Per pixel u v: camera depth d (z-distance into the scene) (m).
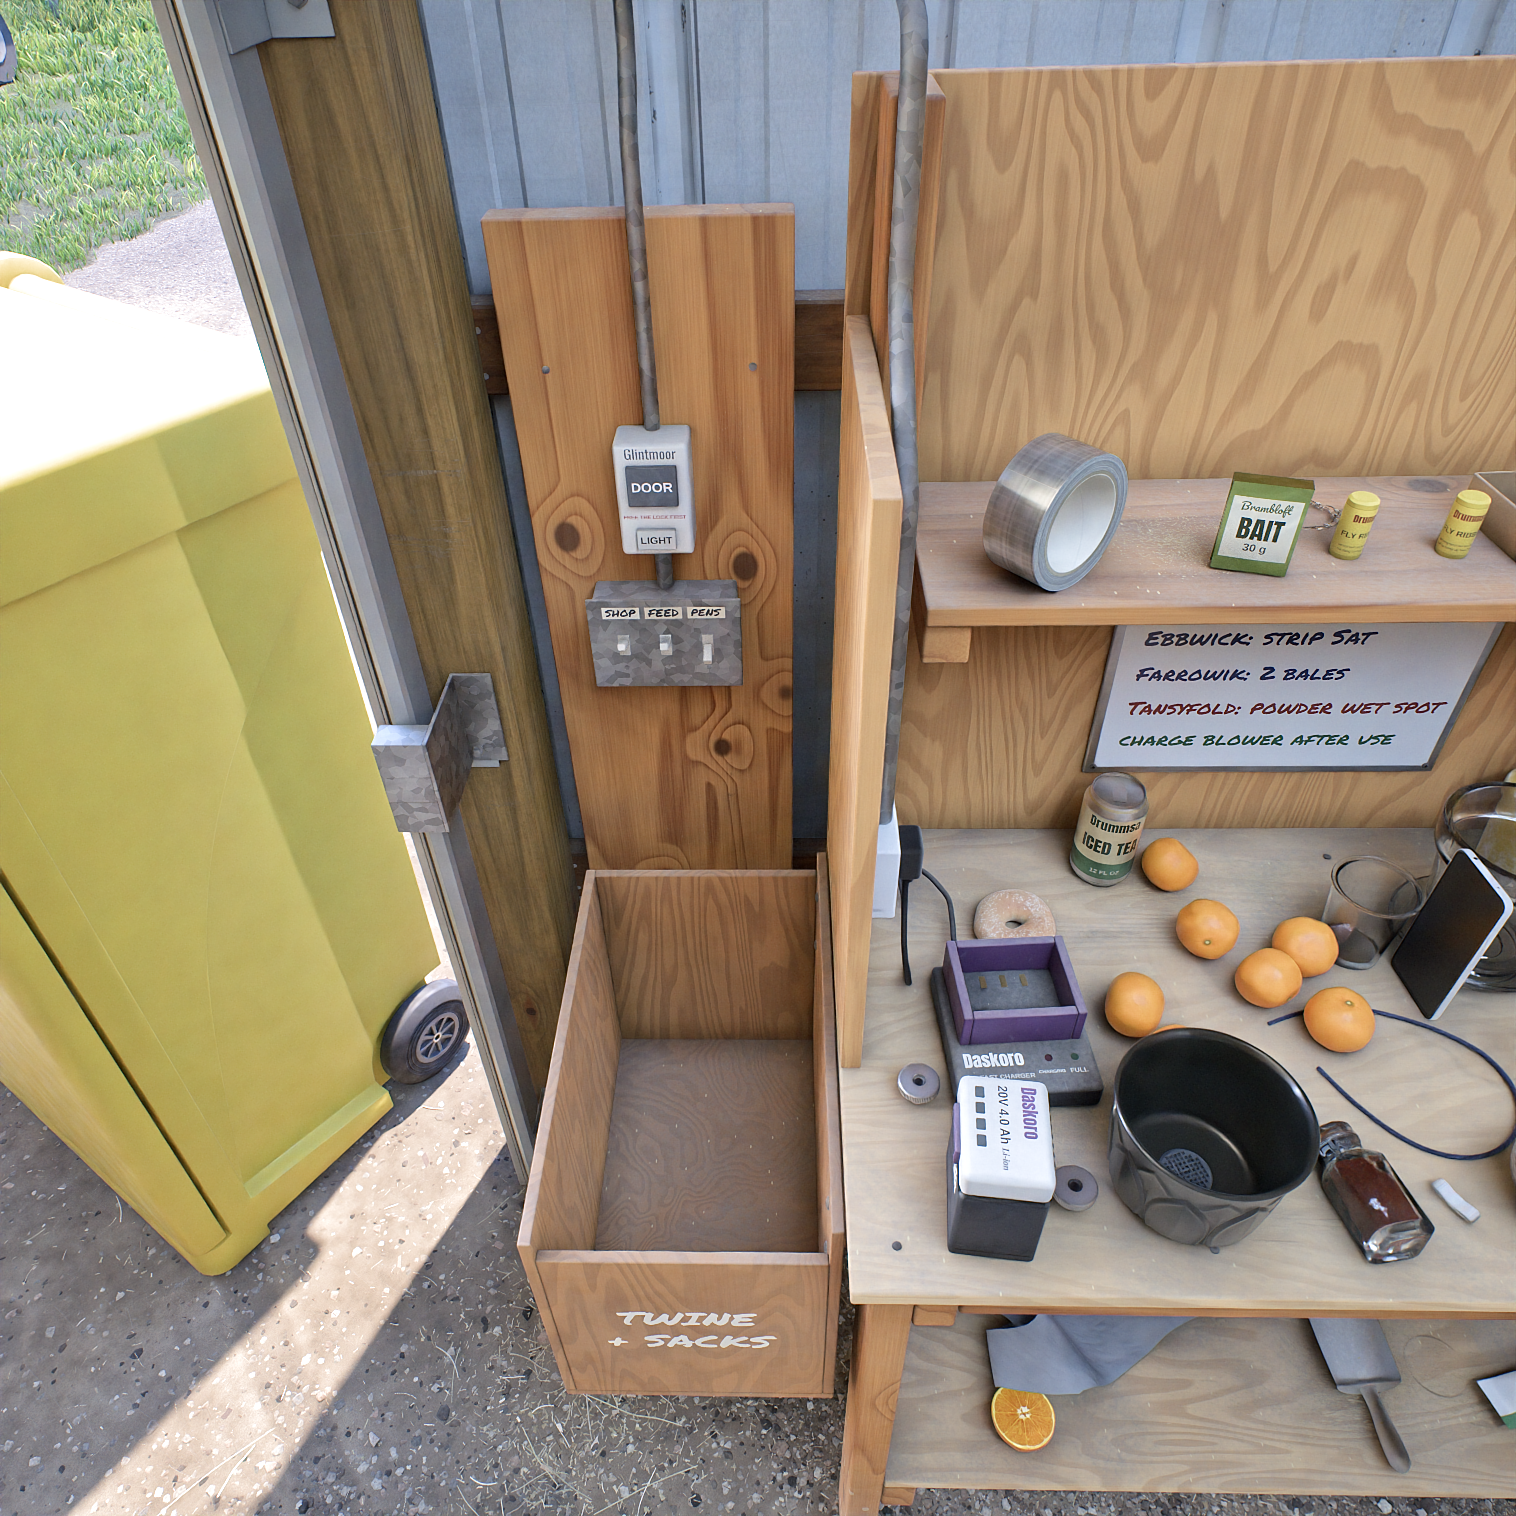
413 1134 1.949
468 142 0.997
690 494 1.083
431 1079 2.036
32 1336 1.700
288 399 0.973
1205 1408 1.274
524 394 1.069
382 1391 1.627
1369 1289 0.868
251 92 0.766
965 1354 1.326
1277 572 0.851
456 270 1.000
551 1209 1.053
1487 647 1.092
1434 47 0.934
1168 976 1.108
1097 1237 0.905
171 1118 1.543
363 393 0.967
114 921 1.371
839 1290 1.005
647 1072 1.475
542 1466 1.545
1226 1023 1.063
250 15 0.760
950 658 0.871
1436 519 0.919
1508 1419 1.236
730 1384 1.155
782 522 1.153
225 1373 1.652
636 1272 0.990
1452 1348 1.317
